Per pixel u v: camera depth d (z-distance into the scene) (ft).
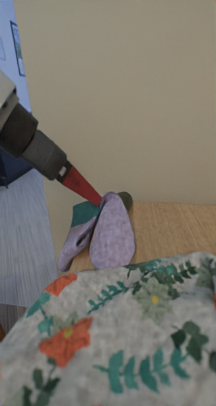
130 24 1.425
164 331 0.518
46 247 4.612
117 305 0.601
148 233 1.112
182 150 1.763
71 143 1.892
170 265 0.719
